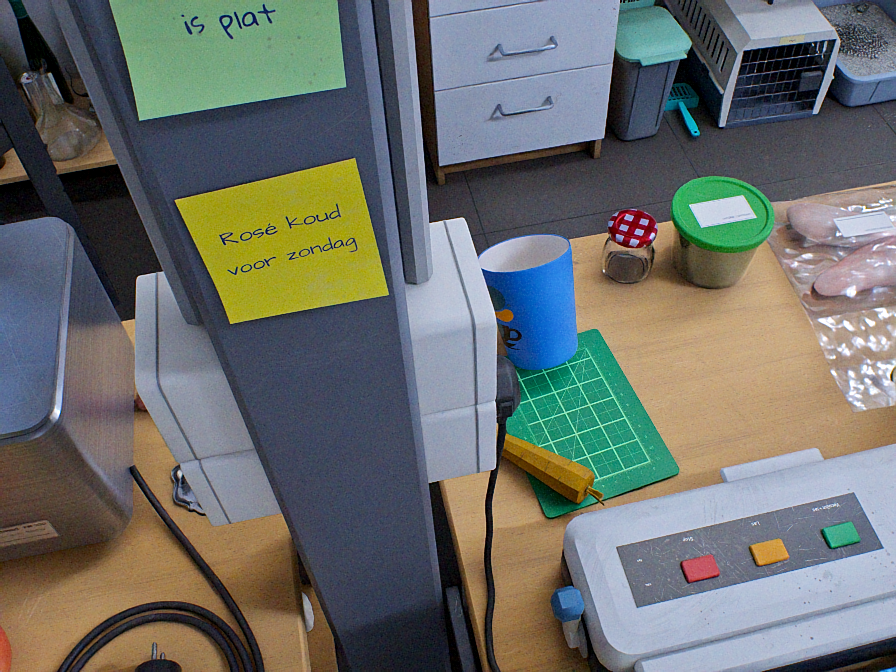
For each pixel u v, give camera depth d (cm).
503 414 59.7
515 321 82.5
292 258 40.2
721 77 238.5
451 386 52.2
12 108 152.8
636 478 80.2
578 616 64.3
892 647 66.9
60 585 76.1
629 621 64.5
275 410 49.1
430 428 55.3
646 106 236.1
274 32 31.4
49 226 76.0
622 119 239.5
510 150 230.9
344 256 40.8
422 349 48.9
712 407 85.0
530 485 80.6
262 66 32.1
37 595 75.6
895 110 250.7
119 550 78.0
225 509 57.7
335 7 31.1
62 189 169.9
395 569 68.3
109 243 229.2
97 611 74.6
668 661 62.8
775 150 241.6
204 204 36.7
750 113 251.0
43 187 165.9
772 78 260.8
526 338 83.2
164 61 31.2
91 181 244.7
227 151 35.1
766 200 91.0
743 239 88.0
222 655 71.9
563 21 203.9
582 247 98.6
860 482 70.6
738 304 92.7
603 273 96.1
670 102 251.6
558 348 83.9
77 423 68.0
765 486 70.9
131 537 78.8
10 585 76.3
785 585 65.6
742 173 236.3
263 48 31.7
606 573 66.8
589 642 67.5
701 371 87.6
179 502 80.4
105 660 71.9
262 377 46.6
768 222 89.1
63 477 68.0
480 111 219.1
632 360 88.8
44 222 76.3
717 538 68.2
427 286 49.8
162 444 84.8
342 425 51.6
